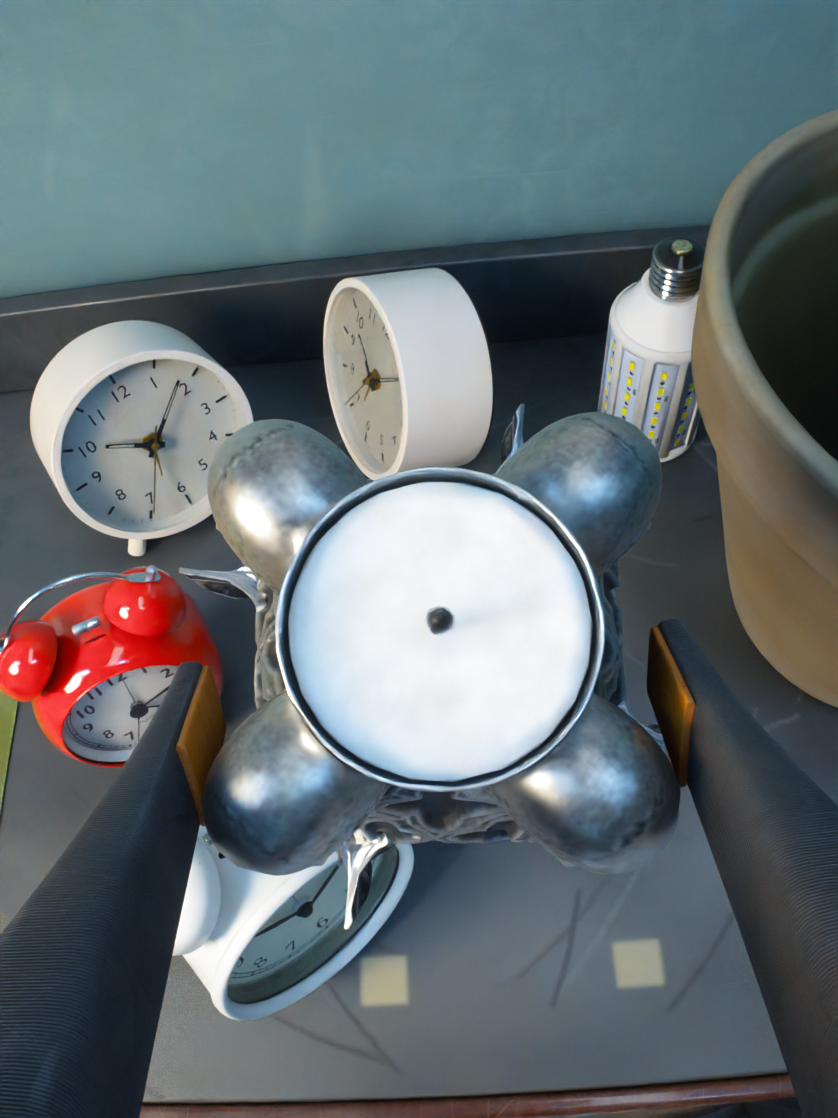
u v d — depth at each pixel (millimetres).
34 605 508
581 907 401
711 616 465
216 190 483
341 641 108
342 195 490
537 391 549
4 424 580
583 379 550
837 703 418
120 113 438
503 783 111
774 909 85
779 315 390
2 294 540
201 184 479
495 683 106
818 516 266
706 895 397
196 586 504
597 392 544
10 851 438
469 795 132
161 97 432
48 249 512
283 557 113
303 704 108
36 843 439
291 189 485
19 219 491
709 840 108
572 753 106
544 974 388
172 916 104
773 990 87
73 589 511
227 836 108
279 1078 377
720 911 393
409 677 107
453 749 105
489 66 425
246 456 114
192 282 527
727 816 99
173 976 402
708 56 421
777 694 440
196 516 504
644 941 391
